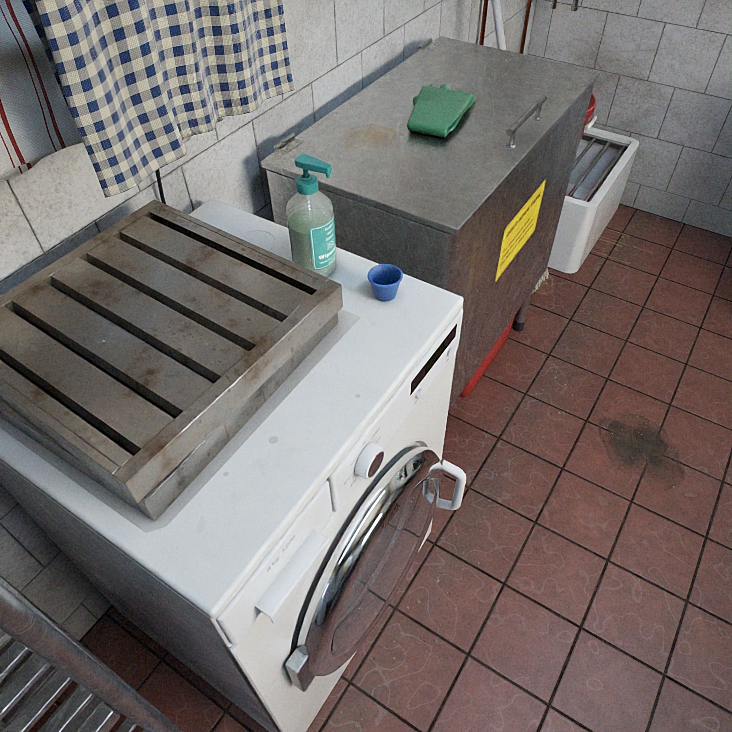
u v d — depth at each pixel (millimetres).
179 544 702
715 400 1889
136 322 820
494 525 1626
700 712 1318
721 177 2307
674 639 1421
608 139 2403
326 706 1344
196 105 738
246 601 708
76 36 574
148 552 696
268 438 799
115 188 688
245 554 692
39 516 1011
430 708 1337
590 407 1881
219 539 705
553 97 1374
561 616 1463
